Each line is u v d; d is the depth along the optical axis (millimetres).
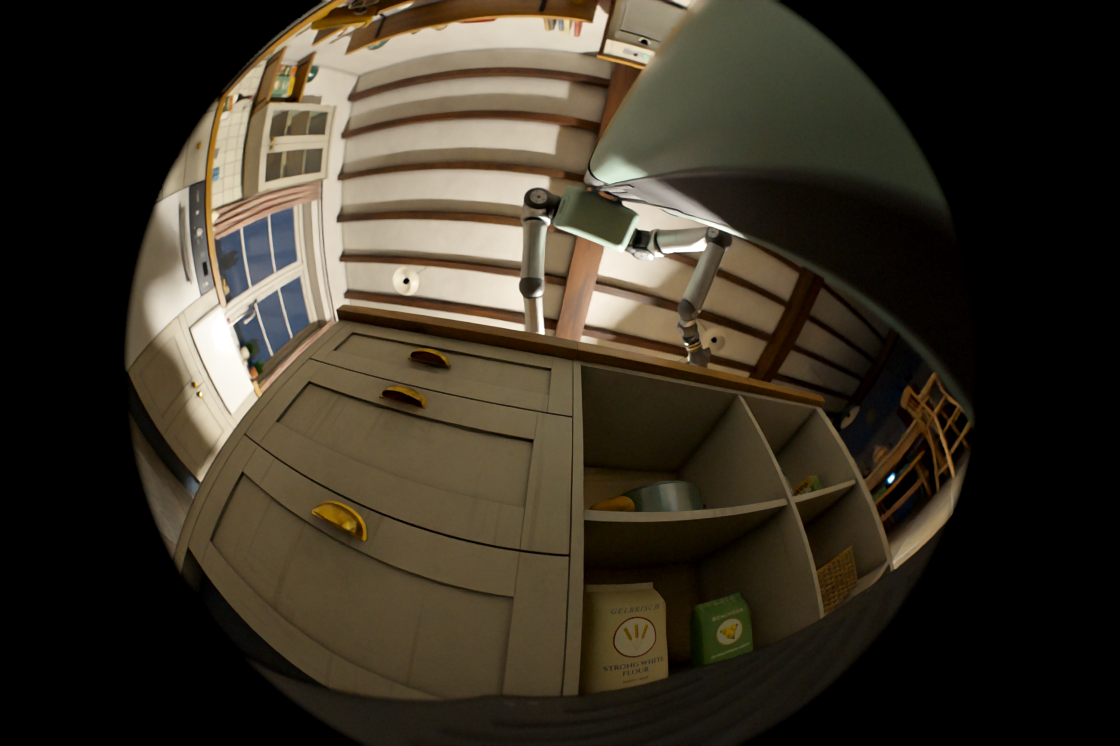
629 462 870
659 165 161
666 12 330
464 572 248
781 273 2033
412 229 2097
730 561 474
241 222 725
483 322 2656
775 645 66
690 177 148
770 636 206
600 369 648
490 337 635
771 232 146
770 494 443
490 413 473
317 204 1529
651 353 2746
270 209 967
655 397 691
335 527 234
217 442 571
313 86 615
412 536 268
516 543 296
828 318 2197
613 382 669
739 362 2703
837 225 55
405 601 198
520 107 1455
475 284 2421
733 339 2558
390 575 219
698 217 315
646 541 422
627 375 653
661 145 116
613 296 2417
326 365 467
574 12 468
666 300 2340
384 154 1623
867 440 3929
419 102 1345
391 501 298
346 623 138
